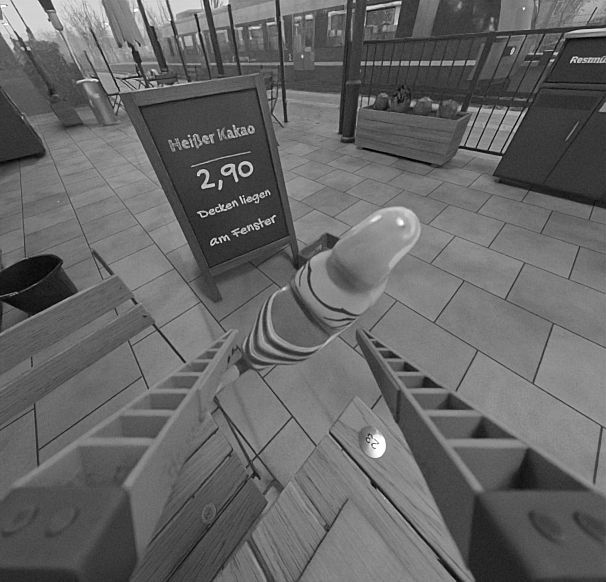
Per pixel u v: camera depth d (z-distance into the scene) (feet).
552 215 5.836
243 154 3.824
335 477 0.886
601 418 2.856
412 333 3.812
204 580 1.273
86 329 4.277
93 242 6.277
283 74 12.648
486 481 0.199
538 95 5.668
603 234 5.218
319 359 3.602
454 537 0.182
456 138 7.776
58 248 6.180
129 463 0.204
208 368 0.322
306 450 2.816
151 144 3.195
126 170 10.022
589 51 4.900
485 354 3.496
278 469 2.708
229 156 3.735
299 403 3.185
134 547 0.170
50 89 16.926
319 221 6.305
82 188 8.935
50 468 0.184
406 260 5.027
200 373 0.311
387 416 3.012
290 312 0.377
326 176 8.310
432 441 0.210
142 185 8.776
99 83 15.764
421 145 8.198
